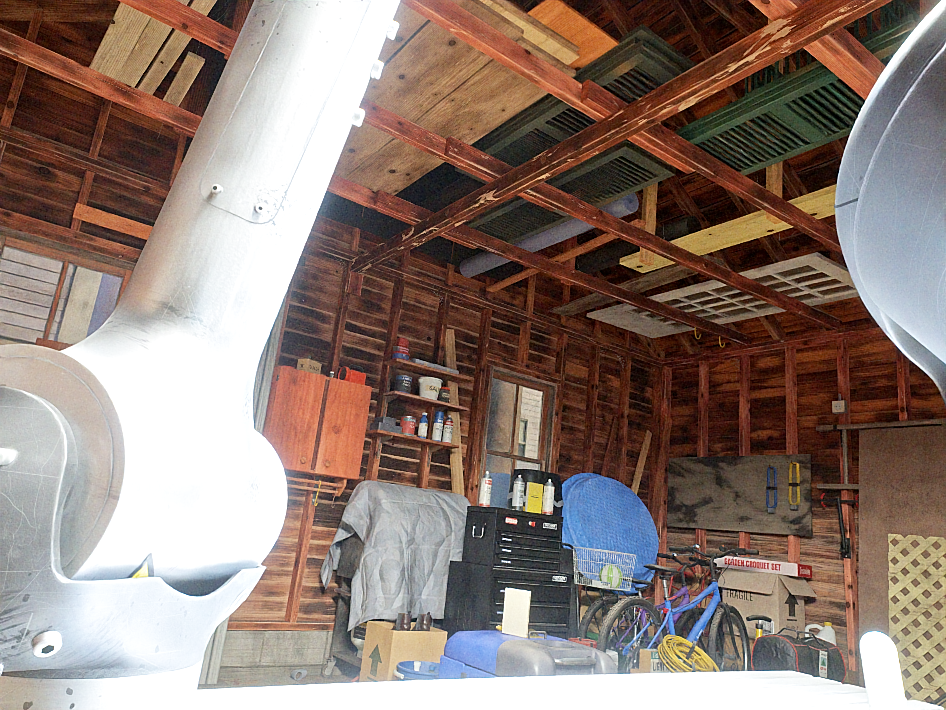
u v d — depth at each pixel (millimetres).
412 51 2838
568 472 5868
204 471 197
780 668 4134
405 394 4722
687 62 2859
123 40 3011
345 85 238
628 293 5159
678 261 4336
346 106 240
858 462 5095
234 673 4003
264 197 218
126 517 164
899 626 4378
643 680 827
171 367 197
